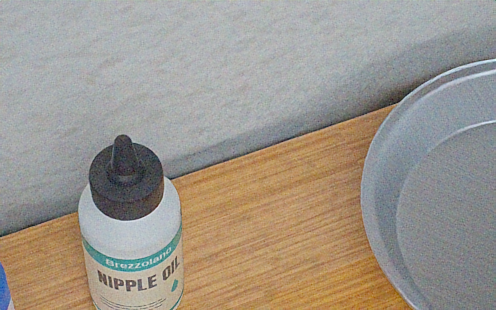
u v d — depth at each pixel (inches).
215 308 20.97
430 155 22.06
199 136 23.39
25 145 21.53
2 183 22.10
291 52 22.51
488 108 22.36
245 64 22.25
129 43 20.56
